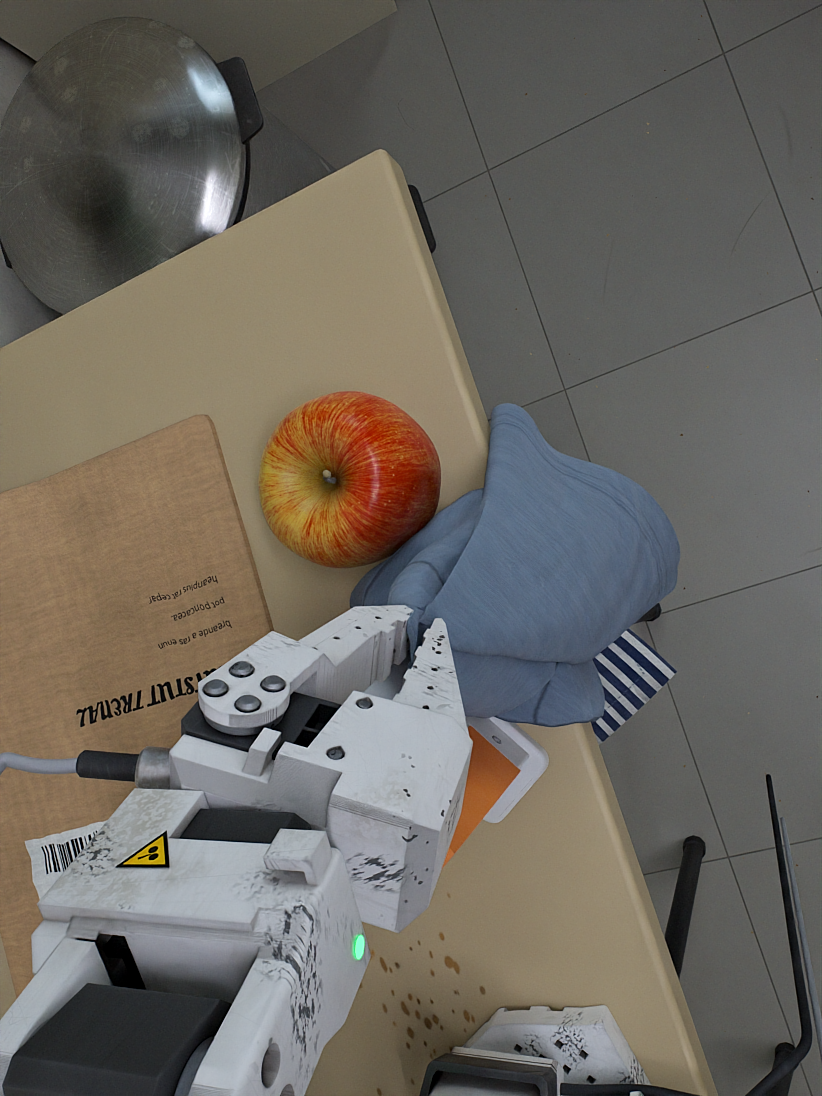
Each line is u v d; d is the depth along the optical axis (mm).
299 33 1177
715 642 1087
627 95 1101
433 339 410
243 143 793
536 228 1143
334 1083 439
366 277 420
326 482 372
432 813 198
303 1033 158
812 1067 1066
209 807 206
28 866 491
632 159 1102
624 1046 385
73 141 810
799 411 1048
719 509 1081
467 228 1173
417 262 412
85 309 473
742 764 1082
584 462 433
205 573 449
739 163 1062
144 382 462
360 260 421
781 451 1056
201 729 216
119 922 173
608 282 1116
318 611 434
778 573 1062
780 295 1051
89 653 474
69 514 475
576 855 396
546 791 400
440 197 1184
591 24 1113
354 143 1221
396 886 200
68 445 479
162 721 457
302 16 1148
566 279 1133
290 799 202
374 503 353
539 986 404
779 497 1059
